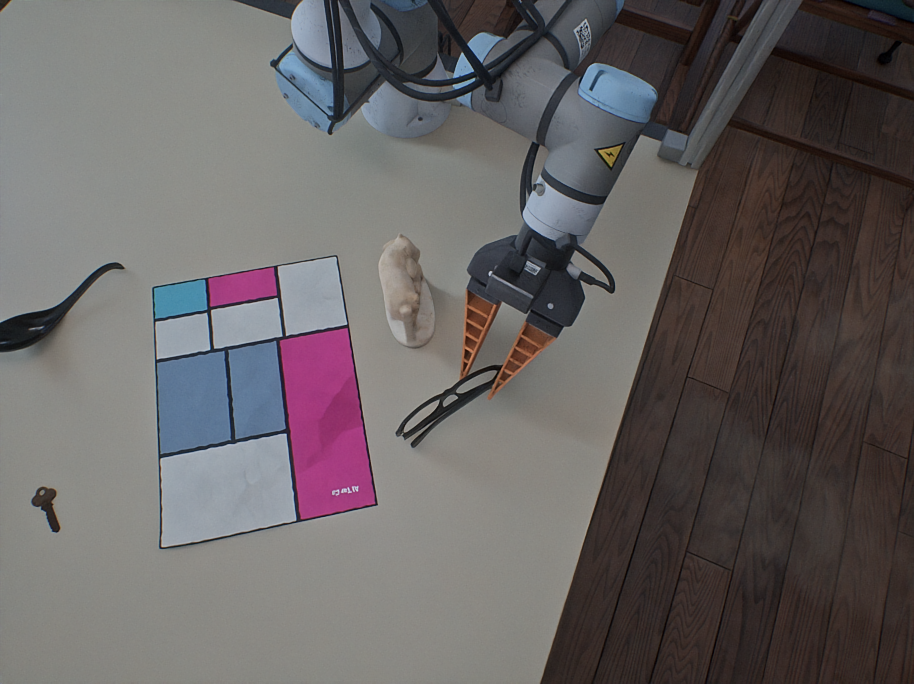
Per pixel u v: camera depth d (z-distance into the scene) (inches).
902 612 51.49
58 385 27.99
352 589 25.22
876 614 51.37
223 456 27.01
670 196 32.73
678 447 56.06
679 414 57.21
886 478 55.58
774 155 68.49
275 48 35.70
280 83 26.82
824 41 75.02
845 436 56.90
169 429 27.38
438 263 30.85
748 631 50.60
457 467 27.16
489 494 26.77
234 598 24.97
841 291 62.44
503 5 75.64
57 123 33.31
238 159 32.80
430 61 30.61
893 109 71.40
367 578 25.39
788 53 69.73
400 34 27.32
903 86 68.02
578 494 26.88
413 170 32.86
